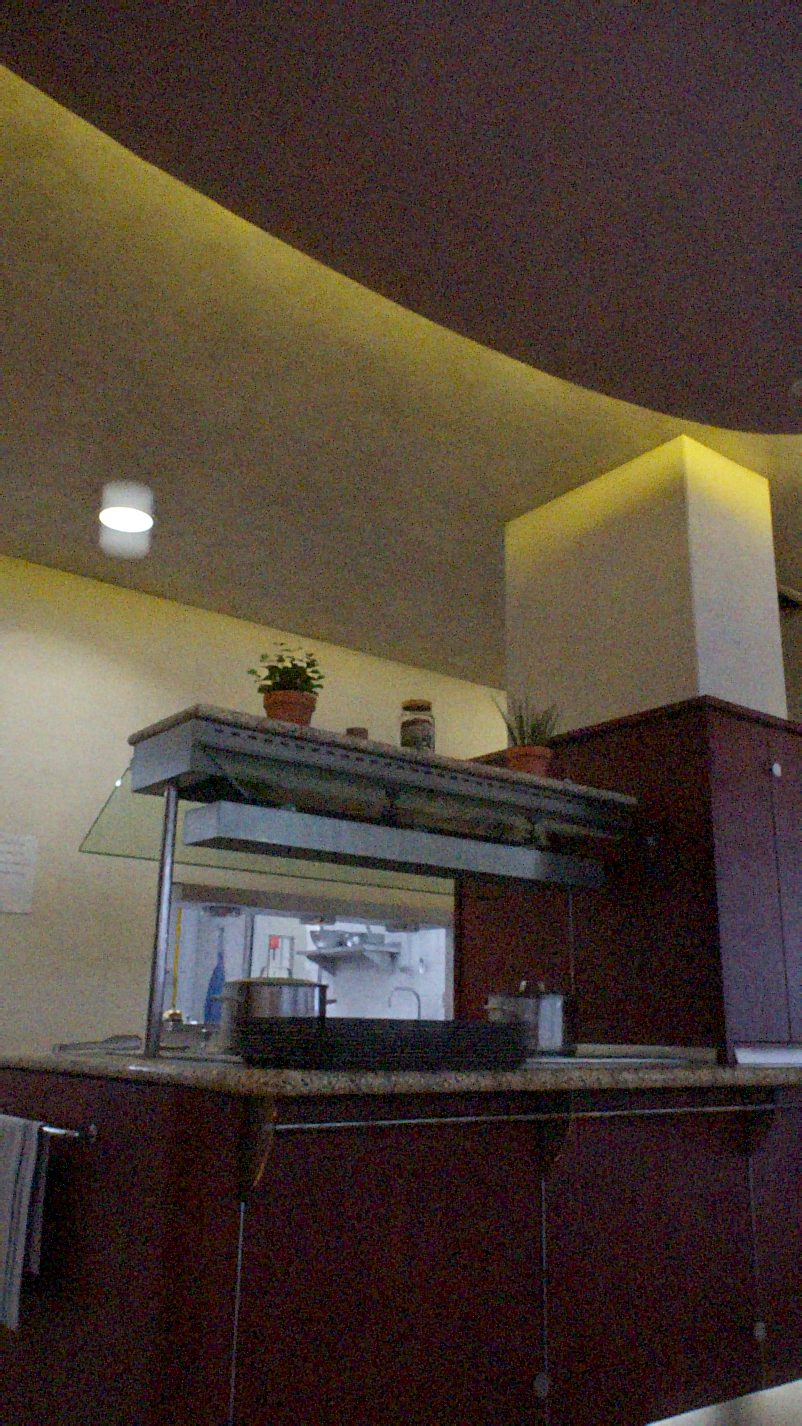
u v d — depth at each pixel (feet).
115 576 14.986
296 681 8.683
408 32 6.013
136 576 14.973
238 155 6.881
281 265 8.834
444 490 12.444
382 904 16.838
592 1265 7.593
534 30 5.987
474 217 7.366
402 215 7.360
